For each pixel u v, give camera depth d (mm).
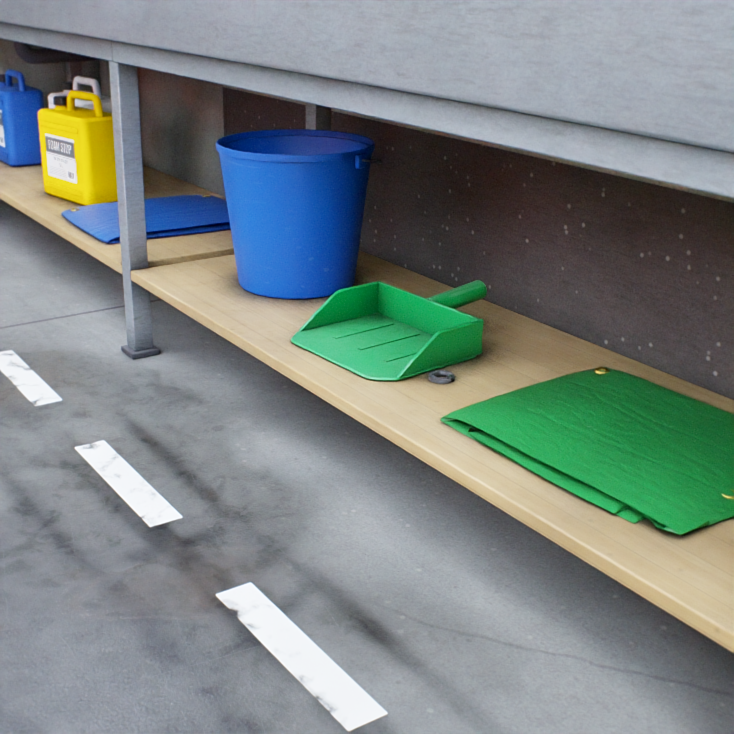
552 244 1870
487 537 1453
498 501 1198
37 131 2966
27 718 1088
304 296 1851
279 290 1846
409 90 1157
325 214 1792
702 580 1030
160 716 1097
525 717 1105
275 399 1893
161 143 3183
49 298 2424
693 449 1275
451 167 2062
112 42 1870
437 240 2144
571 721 1100
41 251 2805
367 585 1337
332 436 1751
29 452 1675
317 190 1765
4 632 1228
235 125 2765
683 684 1158
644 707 1121
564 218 1833
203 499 1541
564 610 1291
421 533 1461
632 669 1183
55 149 2542
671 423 1347
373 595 1316
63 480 1588
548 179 1847
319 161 1738
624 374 1497
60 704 1111
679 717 1106
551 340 1676
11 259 2728
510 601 1308
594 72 929
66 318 2293
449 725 1092
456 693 1141
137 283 1991
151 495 1548
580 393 1428
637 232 1701
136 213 1984
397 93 1206
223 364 2050
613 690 1148
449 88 1098
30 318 2289
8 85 3021
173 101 3057
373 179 2290
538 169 1862
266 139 1971
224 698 1127
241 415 1825
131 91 1904
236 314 1772
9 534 1437
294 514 1505
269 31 1375
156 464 1644
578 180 1787
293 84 1390
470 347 1580
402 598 1311
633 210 1699
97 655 1192
